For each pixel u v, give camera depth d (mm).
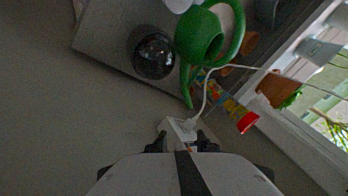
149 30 266
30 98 159
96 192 58
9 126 126
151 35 264
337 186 392
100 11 261
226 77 661
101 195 55
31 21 277
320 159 424
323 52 392
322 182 409
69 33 361
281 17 504
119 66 357
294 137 471
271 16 458
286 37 557
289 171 471
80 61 296
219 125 655
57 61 242
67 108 184
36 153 125
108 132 203
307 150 445
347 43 512
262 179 64
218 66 317
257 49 598
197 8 336
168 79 499
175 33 375
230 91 655
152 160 82
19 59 188
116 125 227
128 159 88
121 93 319
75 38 267
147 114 332
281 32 554
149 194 52
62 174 127
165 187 55
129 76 438
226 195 50
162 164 76
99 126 200
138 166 76
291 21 540
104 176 70
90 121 195
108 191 57
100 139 184
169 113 444
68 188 122
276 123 510
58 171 126
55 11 405
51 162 128
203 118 715
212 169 69
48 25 314
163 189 54
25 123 136
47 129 147
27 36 235
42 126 145
